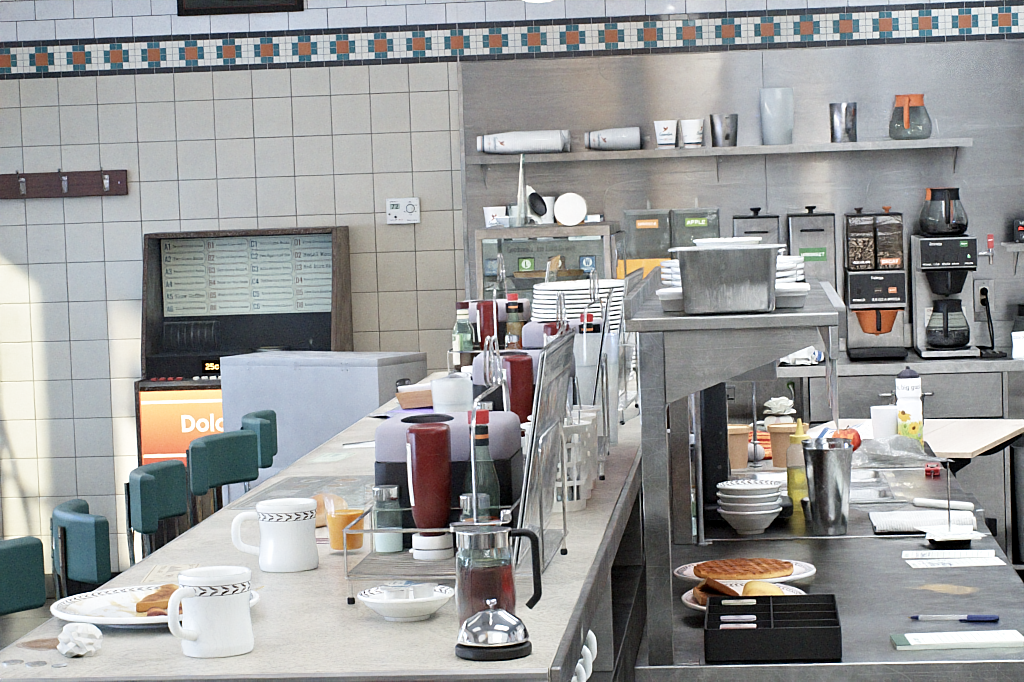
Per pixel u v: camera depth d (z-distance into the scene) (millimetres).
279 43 10103
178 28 10133
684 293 3863
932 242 9359
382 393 7714
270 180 10141
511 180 10053
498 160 9789
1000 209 9887
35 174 10194
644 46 9971
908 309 9945
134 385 9665
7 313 10275
